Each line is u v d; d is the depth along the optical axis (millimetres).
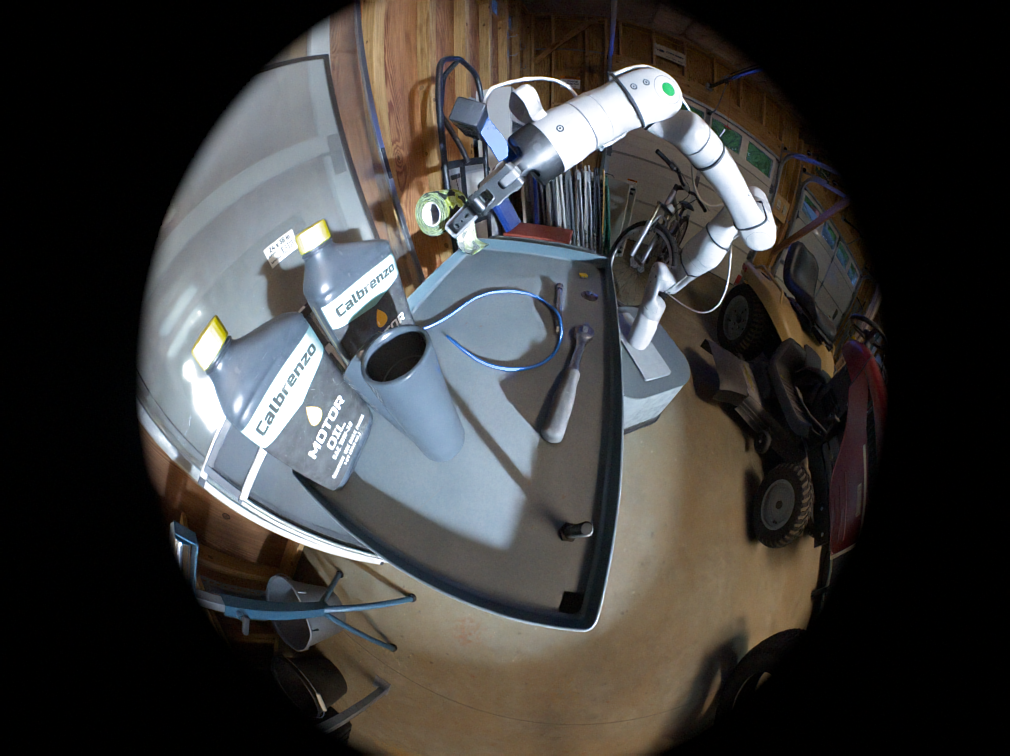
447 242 1283
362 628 399
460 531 198
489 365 323
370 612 455
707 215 1706
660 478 782
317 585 455
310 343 151
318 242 138
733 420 904
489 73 784
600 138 158
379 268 214
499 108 877
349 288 184
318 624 258
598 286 467
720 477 730
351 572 540
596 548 183
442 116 428
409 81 462
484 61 691
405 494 217
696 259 388
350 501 204
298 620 255
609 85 105
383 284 228
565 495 220
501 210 1285
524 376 316
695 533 608
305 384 148
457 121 127
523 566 177
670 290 589
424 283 430
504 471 238
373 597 498
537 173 197
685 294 1705
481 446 255
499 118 936
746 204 153
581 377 314
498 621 501
